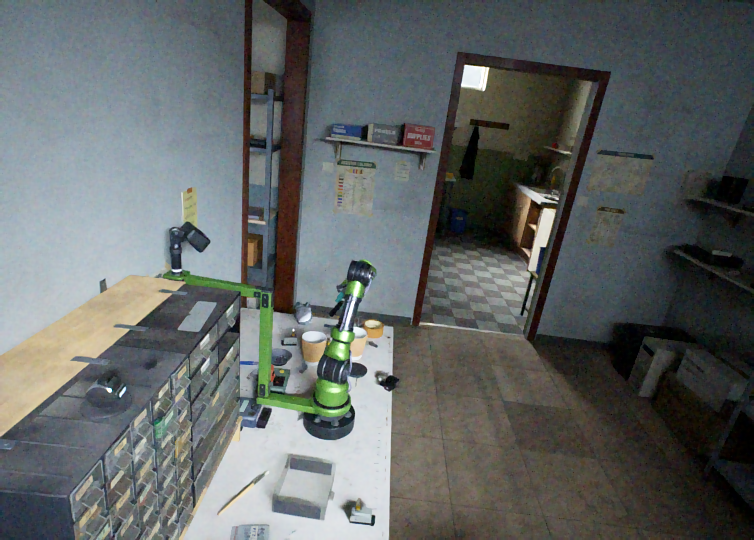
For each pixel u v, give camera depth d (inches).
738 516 92.12
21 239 32.18
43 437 25.27
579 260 142.86
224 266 75.60
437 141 131.21
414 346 139.79
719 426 103.96
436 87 125.91
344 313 54.77
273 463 51.21
